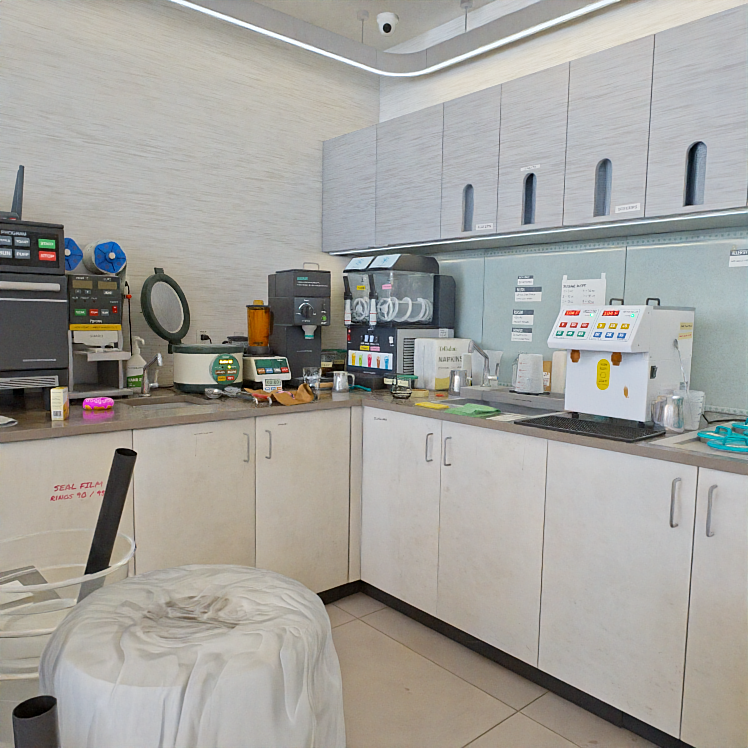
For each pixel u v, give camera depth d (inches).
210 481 89.78
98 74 109.57
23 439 72.81
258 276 133.57
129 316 113.22
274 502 97.23
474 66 129.37
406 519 100.49
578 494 77.19
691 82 81.90
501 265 126.24
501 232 105.72
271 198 134.04
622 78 88.76
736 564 64.07
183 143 120.50
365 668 89.58
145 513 83.91
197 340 125.53
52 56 104.68
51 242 83.18
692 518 67.11
